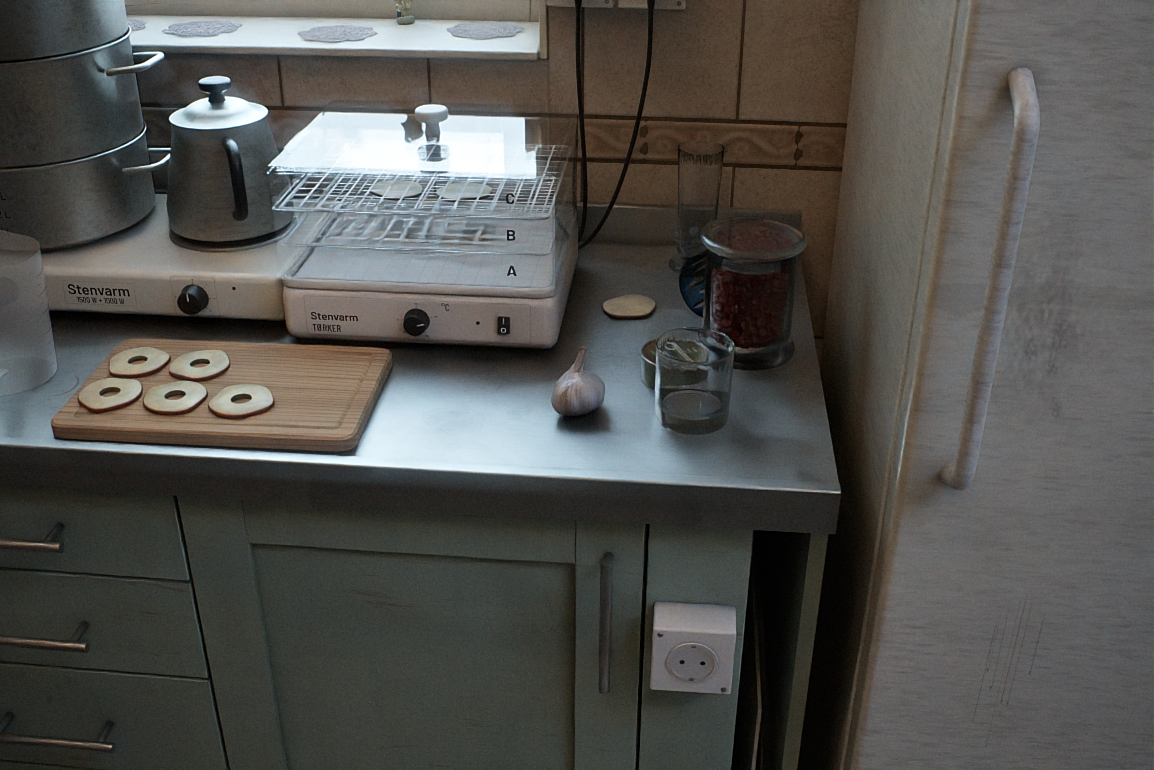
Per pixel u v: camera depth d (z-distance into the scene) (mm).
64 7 1350
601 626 1223
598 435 1238
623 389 1323
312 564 1285
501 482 1172
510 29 1679
